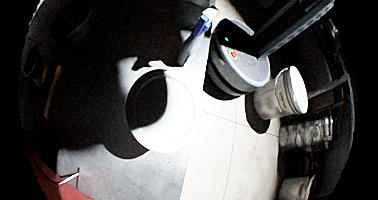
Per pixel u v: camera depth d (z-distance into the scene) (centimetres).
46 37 39.8
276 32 51.5
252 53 66.0
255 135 78.5
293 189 61.9
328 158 60.2
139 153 32.4
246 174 67.6
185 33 50.7
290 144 76.3
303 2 31.3
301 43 140.7
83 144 26.5
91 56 33.8
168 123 24.6
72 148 24.5
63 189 12.4
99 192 24.0
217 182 59.8
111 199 24.8
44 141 19.1
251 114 82.0
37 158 11.5
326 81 91.0
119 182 27.6
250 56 63.9
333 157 52.4
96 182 24.7
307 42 128.1
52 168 18.0
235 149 69.5
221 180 60.9
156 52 43.2
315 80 110.3
